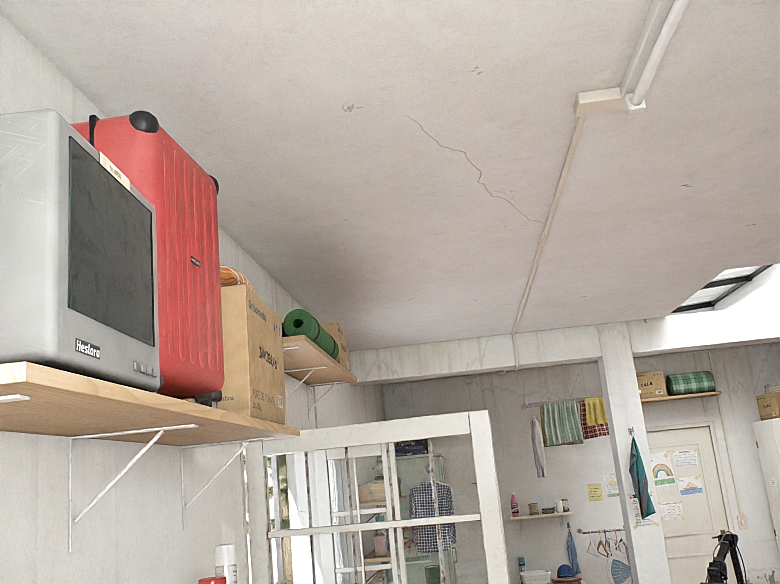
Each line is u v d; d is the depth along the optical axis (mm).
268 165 2161
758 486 6845
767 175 2635
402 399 7342
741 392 7042
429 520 2412
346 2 1462
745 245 3536
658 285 4204
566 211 2809
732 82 1935
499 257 3336
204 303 1524
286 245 2887
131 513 1692
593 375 7212
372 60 1672
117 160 1357
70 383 895
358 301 3897
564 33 1640
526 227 2952
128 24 1464
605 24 1621
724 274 5668
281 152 2085
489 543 2352
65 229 920
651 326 5189
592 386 7190
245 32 1526
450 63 1716
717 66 1846
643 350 5158
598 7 1557
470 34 1609
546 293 4133
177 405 1223
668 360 7173
